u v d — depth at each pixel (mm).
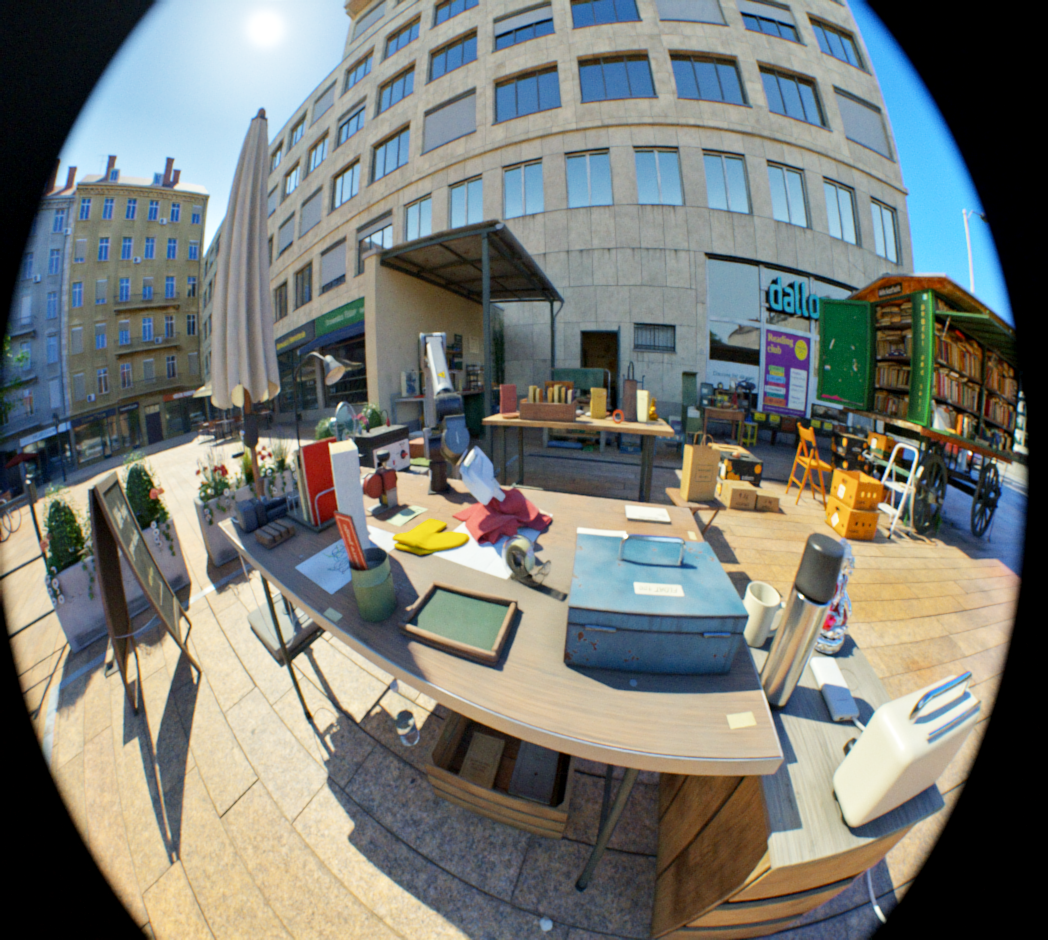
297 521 742
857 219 3309
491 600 476
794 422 4979
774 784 215
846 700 241
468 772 780
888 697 192
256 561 545
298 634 1218
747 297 5802
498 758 829
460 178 7695
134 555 643
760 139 4100
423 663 366
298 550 611
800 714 283
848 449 2274
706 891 232
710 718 251
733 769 198
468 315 6379
